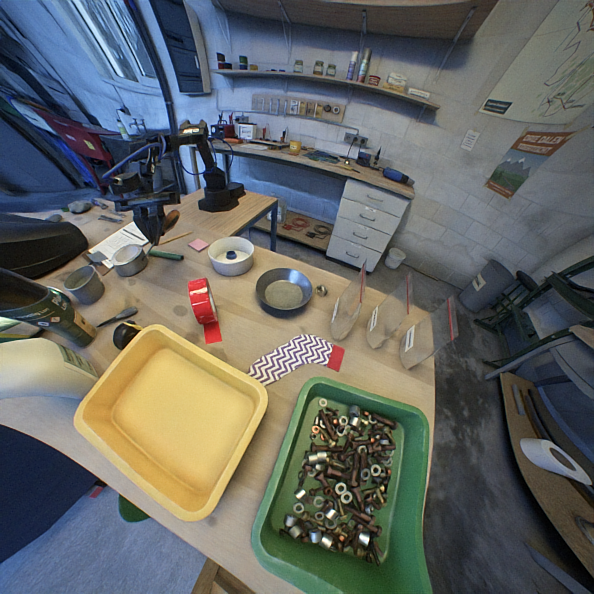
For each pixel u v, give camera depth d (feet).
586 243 4.015
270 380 1.222
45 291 0.772
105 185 7.585
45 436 0.743
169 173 7.973
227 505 0.755
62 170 8.190
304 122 5.040
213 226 2.461
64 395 0.741
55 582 1.782
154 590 1.753
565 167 3.443
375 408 1.126
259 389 1.001
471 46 2.914
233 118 5.449
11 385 0.596
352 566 0.607
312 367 1.330
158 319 1.354
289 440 0.882
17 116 6.474
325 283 1.880
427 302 6.154
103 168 7.785
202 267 1.766
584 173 3.445
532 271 5.204
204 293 1.185
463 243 5.860
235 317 1.484
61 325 0.859
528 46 2.824
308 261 6.454
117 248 1.747
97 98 6.138
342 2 2.719
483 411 3.944
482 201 4.694
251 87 4.545
